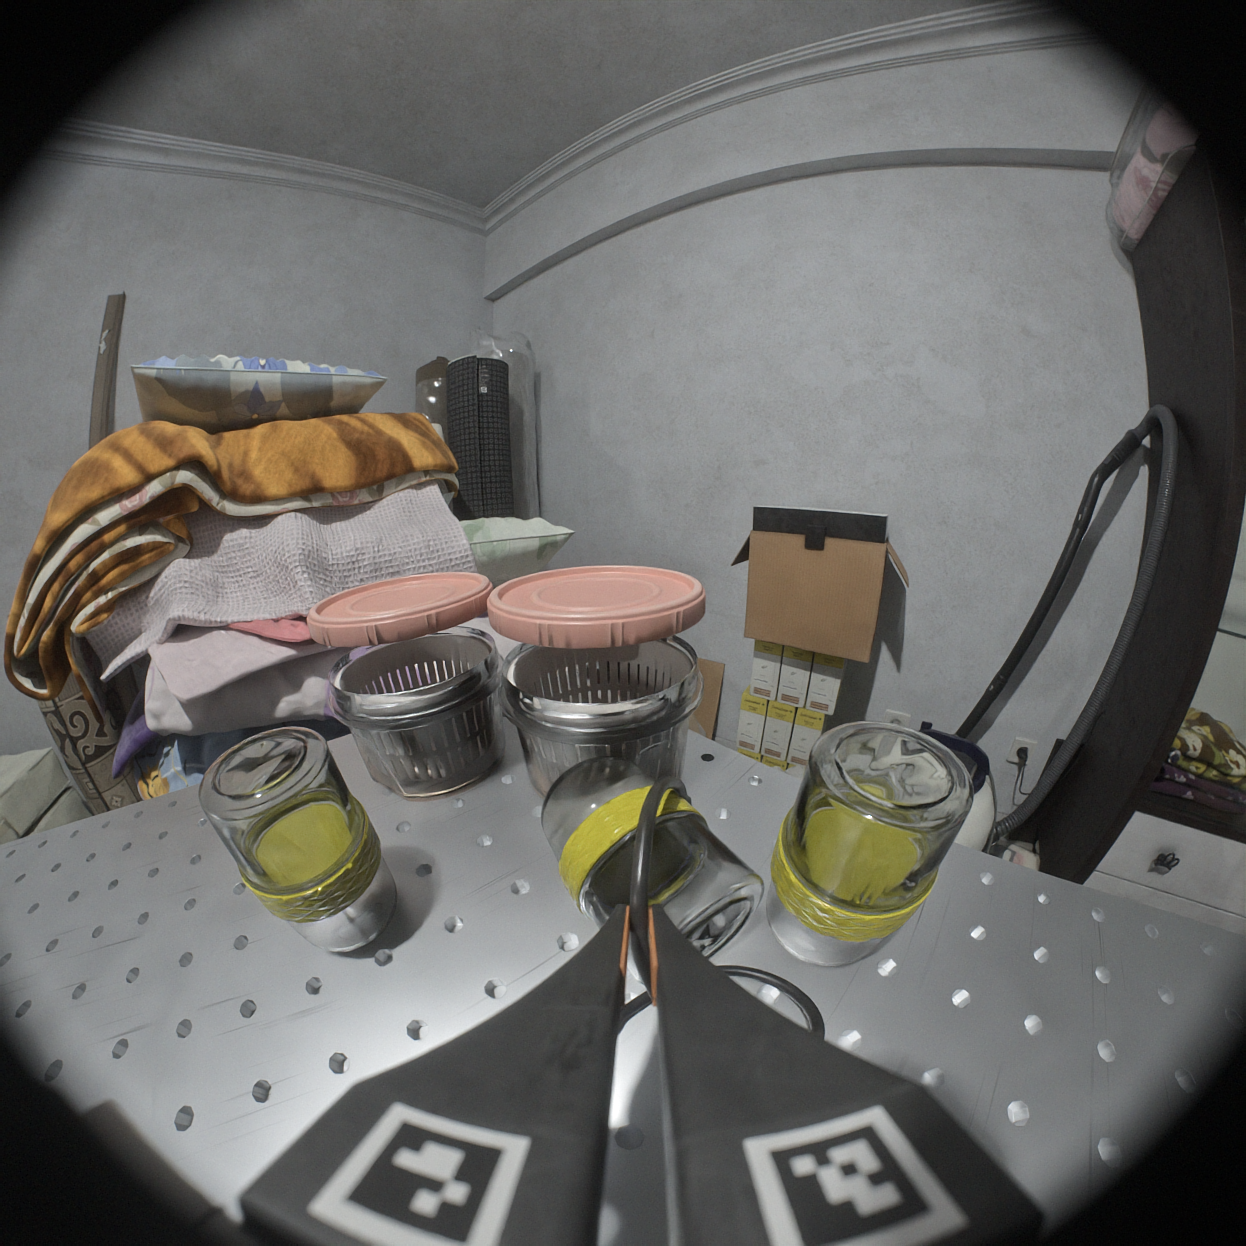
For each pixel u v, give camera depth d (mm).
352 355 1117
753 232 818
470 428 1076
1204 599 187
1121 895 267
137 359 449
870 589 766
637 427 1294
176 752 364
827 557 813
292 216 653
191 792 221
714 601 1304
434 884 205
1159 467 302
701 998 55
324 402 696
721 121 617
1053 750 669
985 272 486
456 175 912
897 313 693
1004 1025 67
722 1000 53
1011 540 692
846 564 788
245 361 486
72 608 210
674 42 342
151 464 311
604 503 1476
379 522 741
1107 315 301
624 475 1385
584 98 589
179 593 391
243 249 580
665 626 227
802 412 955
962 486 745
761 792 290
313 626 227
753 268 871
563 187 1041
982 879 166
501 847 243
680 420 1191
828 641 859
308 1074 64
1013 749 761
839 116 428
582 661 376
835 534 793
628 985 148
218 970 92
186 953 89
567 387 1426
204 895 134
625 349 1224
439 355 1421
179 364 347
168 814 184
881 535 726
